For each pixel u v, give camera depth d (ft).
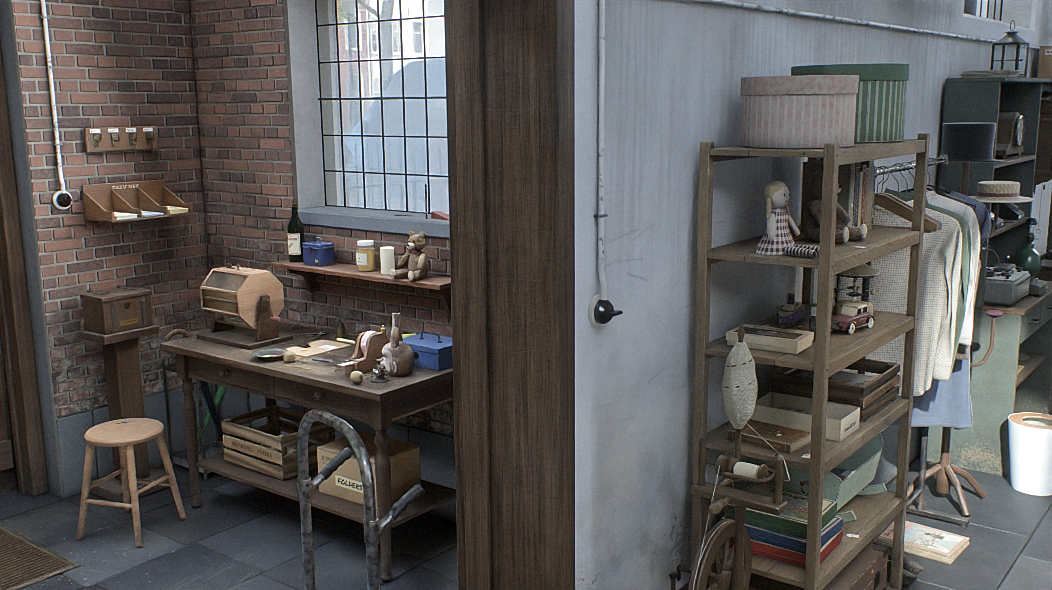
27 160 14.768
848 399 10.770
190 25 16.737
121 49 15.653
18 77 14.548
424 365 13.189
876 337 10.276
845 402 10.810
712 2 9.604
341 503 13.510
